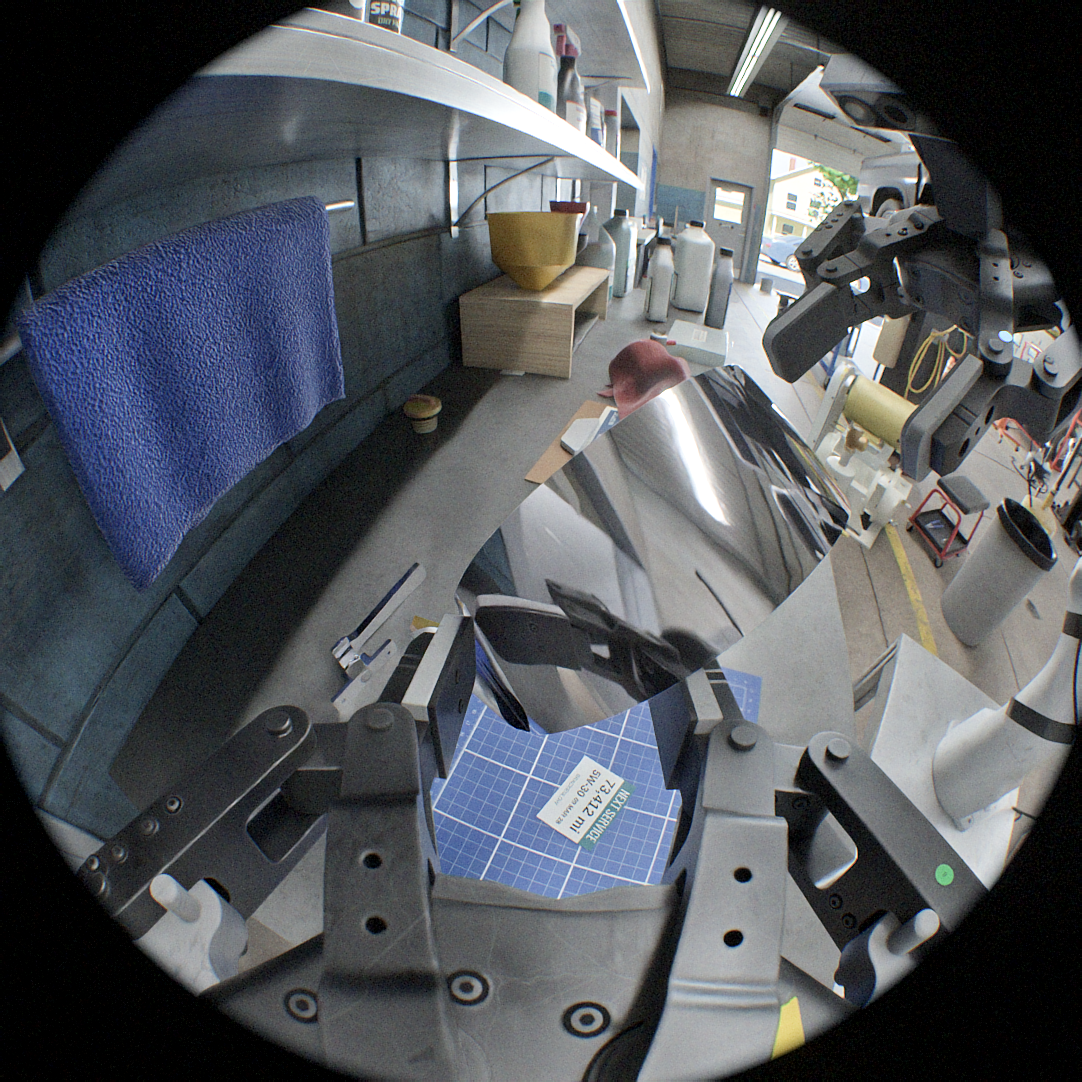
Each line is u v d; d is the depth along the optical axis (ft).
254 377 0.827
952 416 0.230
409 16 0.812
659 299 3.186
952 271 0.240
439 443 1.843
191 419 0.674
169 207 0.584
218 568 1.183
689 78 14.165
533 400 2.145
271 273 0.744
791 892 0.618
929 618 4.463
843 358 10.208
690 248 3.344
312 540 1.404
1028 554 2.817
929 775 1.157
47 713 0.496
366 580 1.285
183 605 1.054
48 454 0.505
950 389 0.226
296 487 1.517
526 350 2.307
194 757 0.797
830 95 0.210
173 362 0.585
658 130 14.089
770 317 15.930
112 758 0.705
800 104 11.438
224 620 1.133
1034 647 3.706
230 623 1.127
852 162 14.061
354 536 1.423
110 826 0.619
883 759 1.277
